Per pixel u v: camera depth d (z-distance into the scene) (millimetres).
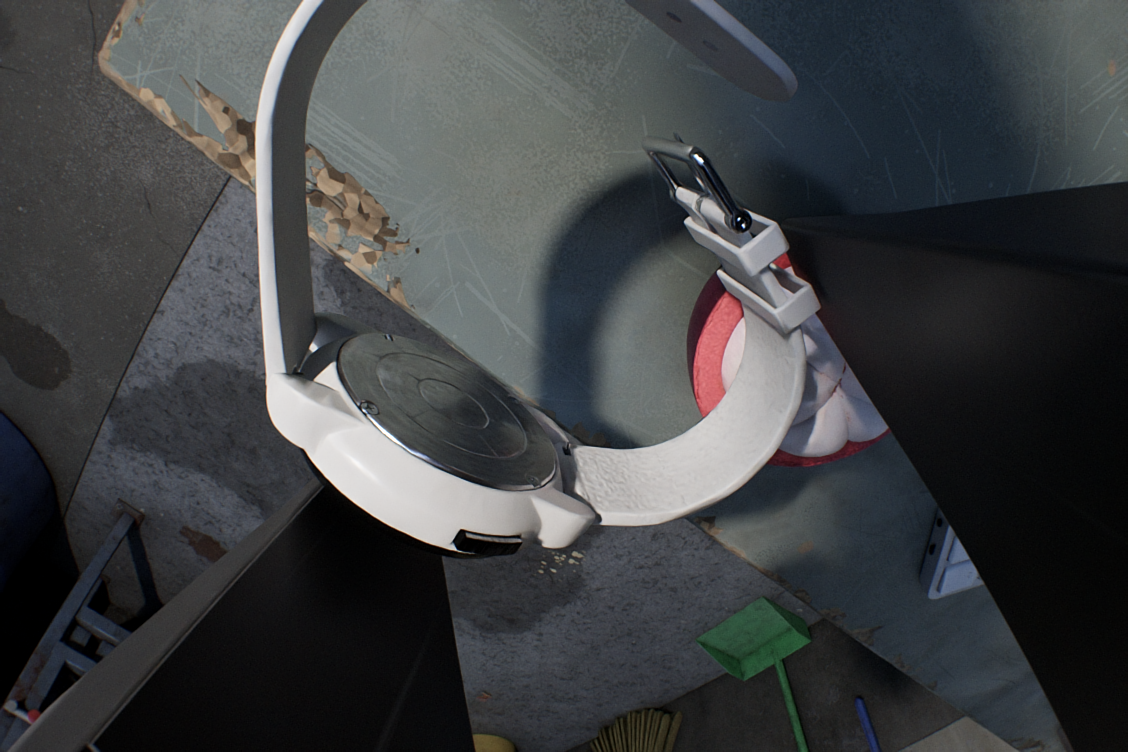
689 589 1419
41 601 1290
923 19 116
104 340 1010
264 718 51
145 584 1402
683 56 122
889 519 200
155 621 54
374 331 96
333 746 57
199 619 50
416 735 69
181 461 1175
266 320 69
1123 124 127
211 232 920
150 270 942
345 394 74
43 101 770
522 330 156
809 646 1493
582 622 1475
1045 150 132
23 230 882
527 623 1472
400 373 87
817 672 1425
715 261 148
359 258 144
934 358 56
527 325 156
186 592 59
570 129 130
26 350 1012
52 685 904
